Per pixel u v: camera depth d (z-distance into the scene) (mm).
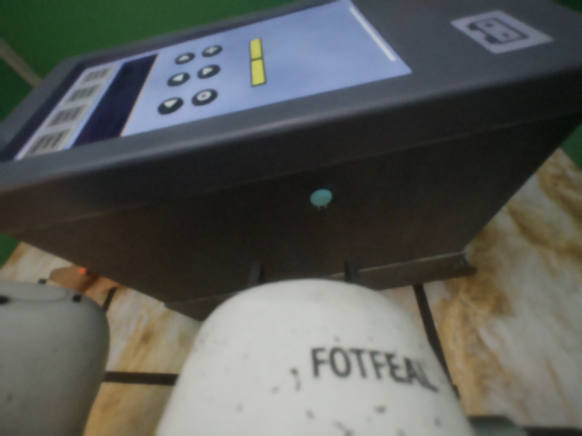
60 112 168
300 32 171
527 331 286
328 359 51
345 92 116
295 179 141
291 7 196
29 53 534
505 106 115
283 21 189
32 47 524
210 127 118
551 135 136
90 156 120
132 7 463
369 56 135
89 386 93
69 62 207
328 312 61
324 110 111
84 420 97
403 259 262
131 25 487
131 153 116
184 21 479
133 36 503
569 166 396
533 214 362
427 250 249
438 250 253
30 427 74
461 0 153
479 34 125
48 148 142
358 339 55
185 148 114
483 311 305
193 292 269
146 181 127
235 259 216
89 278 396
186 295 274
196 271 226
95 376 96
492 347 284
